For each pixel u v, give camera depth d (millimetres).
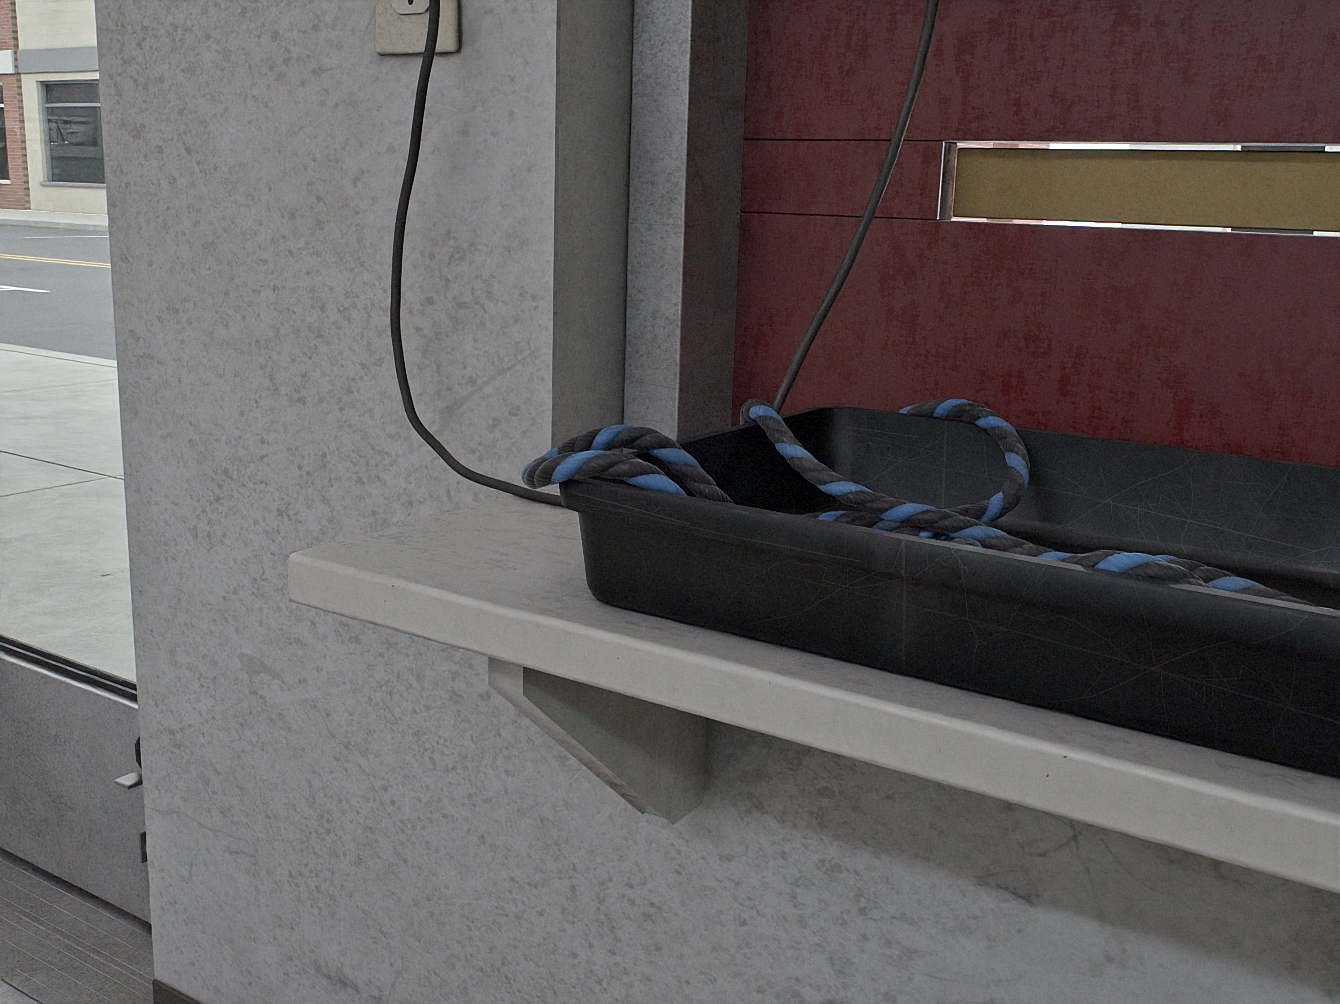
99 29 1024
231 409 1015
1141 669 466
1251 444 754
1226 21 724
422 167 868
